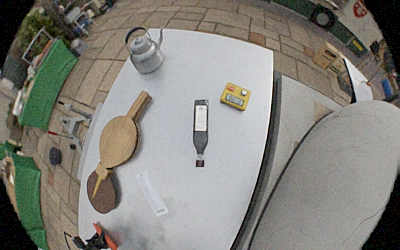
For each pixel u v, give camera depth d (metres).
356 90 0.586
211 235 0.367
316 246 0.122
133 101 0.503
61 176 1.342
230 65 0.531
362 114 0.199
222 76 0.517
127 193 0.412
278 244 0.216
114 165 0.401
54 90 1.571
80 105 1.644
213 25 1.942
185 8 2.144
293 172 0.351
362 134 0.168
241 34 1.870
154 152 0.450
